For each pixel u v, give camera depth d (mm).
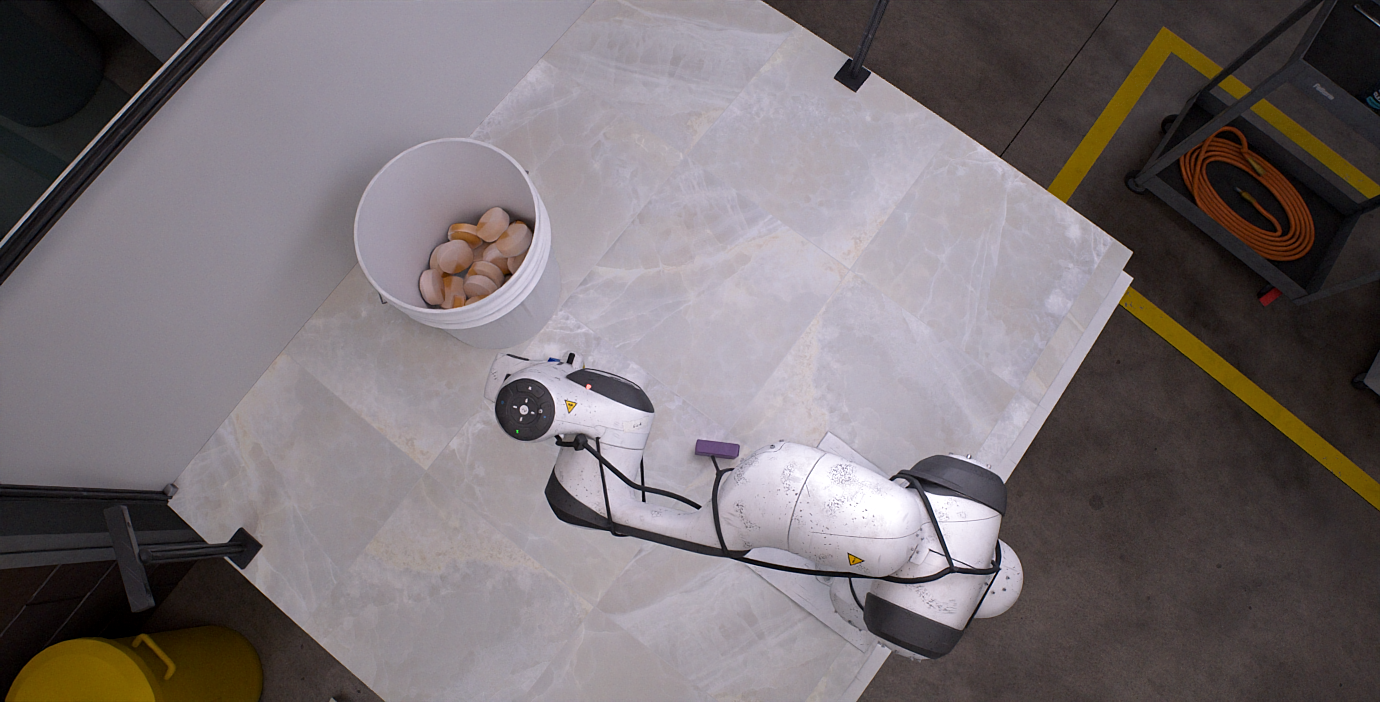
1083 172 2541
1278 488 2324
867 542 687
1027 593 2260
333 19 1057
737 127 1596
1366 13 1788
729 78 1619
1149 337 2424
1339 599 2251
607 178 1571
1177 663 2215
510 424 811
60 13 2387
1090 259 1541
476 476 1448
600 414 832
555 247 1541
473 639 1387
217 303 1235
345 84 1168
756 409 1476
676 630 1393
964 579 722
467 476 1448
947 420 1472
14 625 1669
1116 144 2565
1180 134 2431
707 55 1631
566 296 1520
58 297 943
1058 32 2655
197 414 1376
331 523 1428
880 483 715
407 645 1384
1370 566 2271
